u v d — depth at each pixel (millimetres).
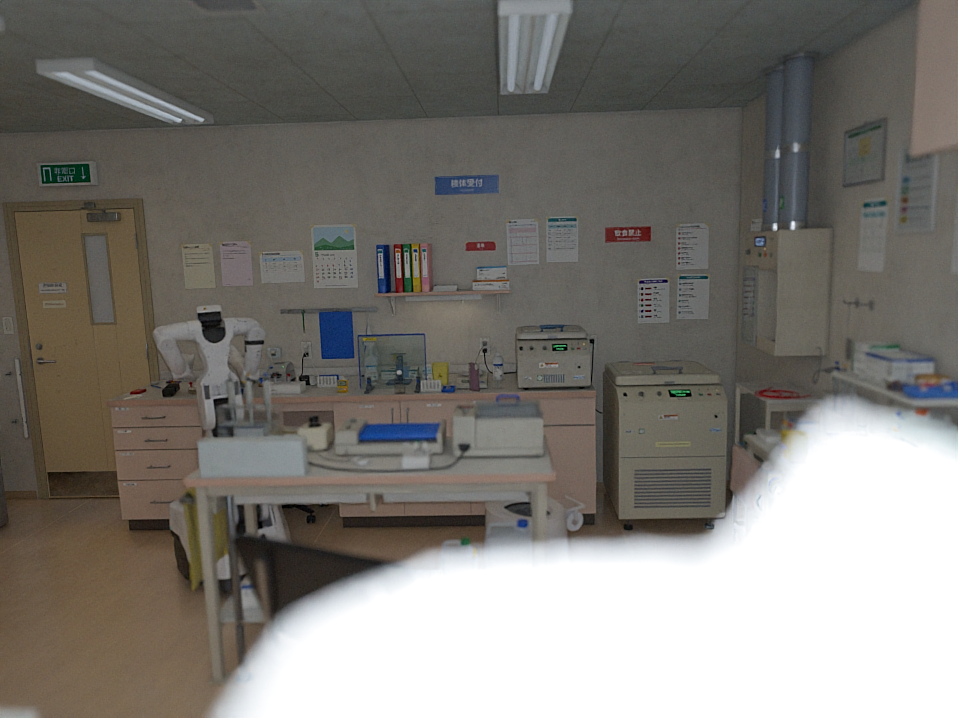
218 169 4639
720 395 4021
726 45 3068
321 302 4745
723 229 4579
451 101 4057
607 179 4559
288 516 4549
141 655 2998
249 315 4776
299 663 375
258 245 4704
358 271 4705
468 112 4394
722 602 323
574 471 4160
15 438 4967
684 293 4649
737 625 309
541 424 2774
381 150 4583
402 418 4150
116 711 2631
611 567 391
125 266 4746
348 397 4112
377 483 2620
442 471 2652
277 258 4711
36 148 4661
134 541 4215
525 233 4628
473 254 4661
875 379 2618
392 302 4717
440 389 4169
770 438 3070
